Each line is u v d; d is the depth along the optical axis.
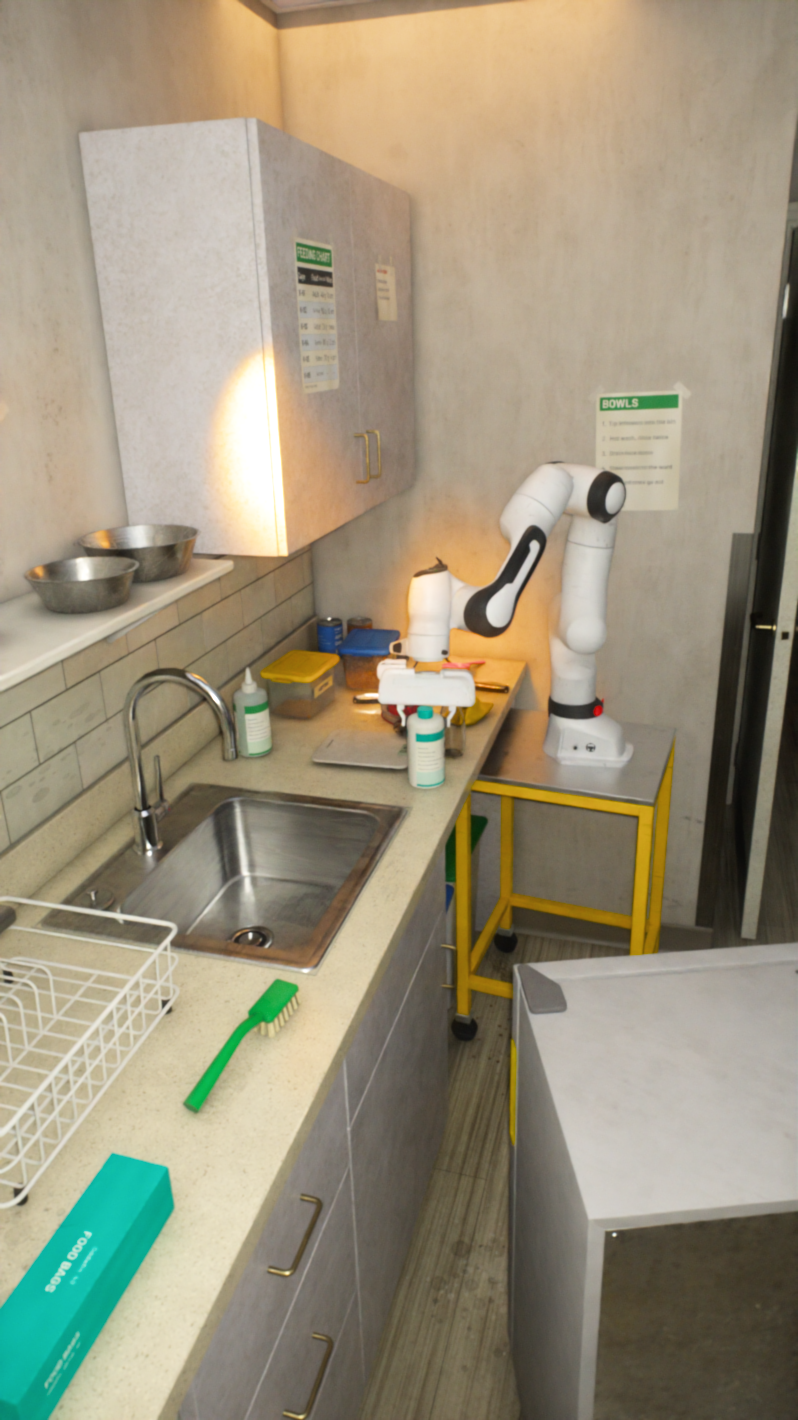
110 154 1.558
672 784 2.637
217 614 2.155
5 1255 0.942
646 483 2.378
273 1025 1.236
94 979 1.349
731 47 2.023
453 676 1.868
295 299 1.674
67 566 1.484
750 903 2.816
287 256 1.628
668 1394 1.145
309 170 1.693
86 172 1.579
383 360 2.186
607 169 2.165
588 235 2.223
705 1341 1.118
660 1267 1.067
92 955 1.402
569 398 2.360
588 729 2.221
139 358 1.667
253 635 2.351
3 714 1.475
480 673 2.537
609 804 2.090
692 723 2.561
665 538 2.412
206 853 1.804
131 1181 0.952
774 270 2.143
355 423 2.029
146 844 1.671
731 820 3.567
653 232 2.183
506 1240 1.932
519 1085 1.452
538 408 2.389
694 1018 1.328
